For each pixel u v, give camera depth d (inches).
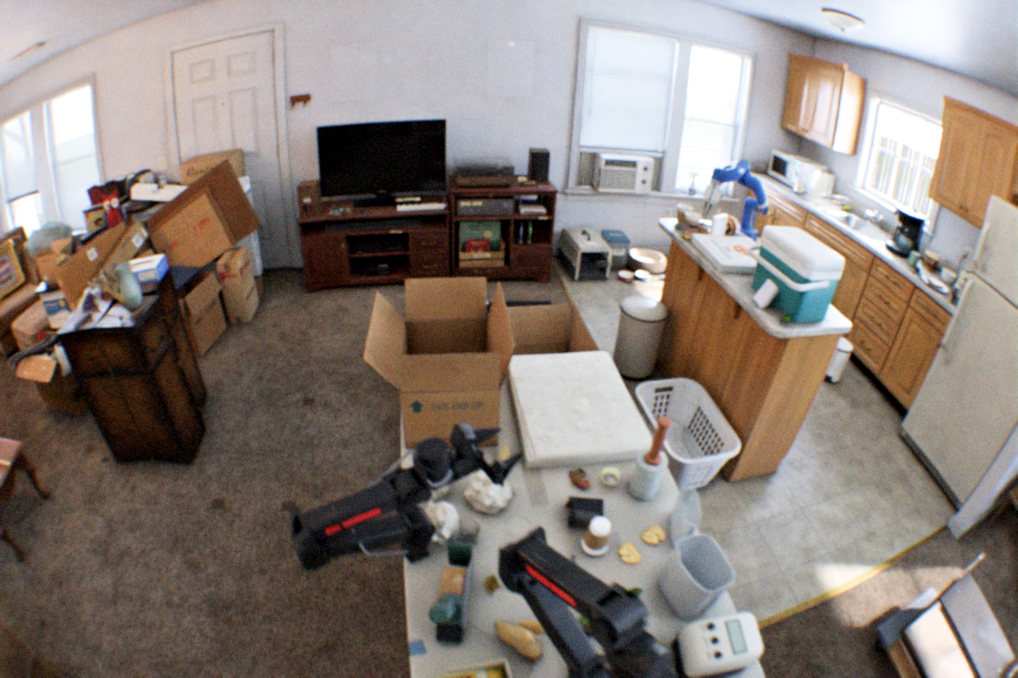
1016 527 64.71
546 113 147.84
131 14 87.57
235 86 124.47
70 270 86.49
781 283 72.91
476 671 32.21
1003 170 67.18
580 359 70.26
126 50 105.58
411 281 62.20
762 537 77.66
